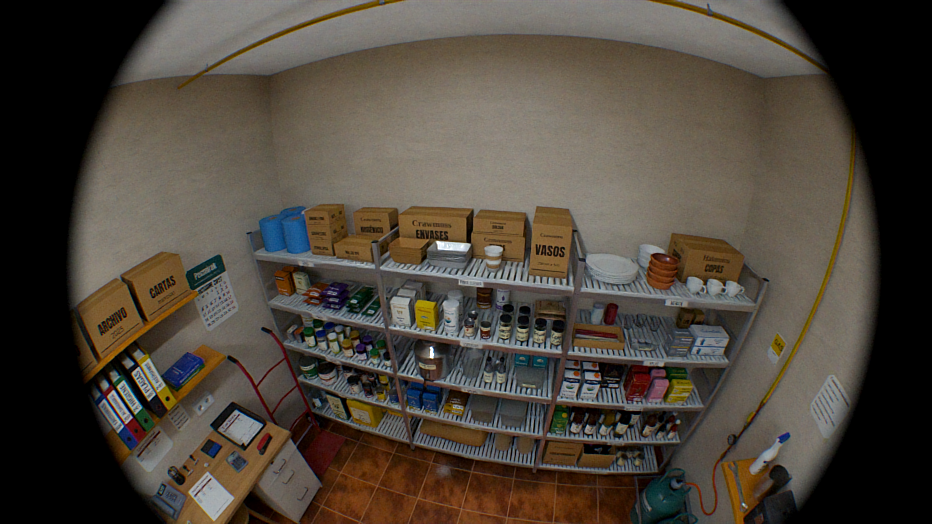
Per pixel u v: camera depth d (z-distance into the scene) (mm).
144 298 900
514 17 1087
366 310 1825
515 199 1708
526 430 1889
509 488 1977
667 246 1607
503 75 1436
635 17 887
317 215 1589
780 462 764
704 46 969
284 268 2015
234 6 588
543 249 1408
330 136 1777
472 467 2154
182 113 1109
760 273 1259
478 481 2038
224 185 1535
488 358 1745
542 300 1852
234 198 1632
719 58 1050
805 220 895
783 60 703
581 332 1652
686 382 1514
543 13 1012
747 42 729
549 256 1415
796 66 677
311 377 2228
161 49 602
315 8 816
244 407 1754
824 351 700
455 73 1479
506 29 1259
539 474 2076
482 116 1553
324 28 1048
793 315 952
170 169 1128
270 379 2043
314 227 1626
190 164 1256
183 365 1190
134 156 877
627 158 1471
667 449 1961
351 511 1728
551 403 1702
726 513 982
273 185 1960
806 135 812
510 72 1422
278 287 1978
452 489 1972
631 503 1740
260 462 1327
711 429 1457
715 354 1388
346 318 1781
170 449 1067
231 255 1663
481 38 1370
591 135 1469
